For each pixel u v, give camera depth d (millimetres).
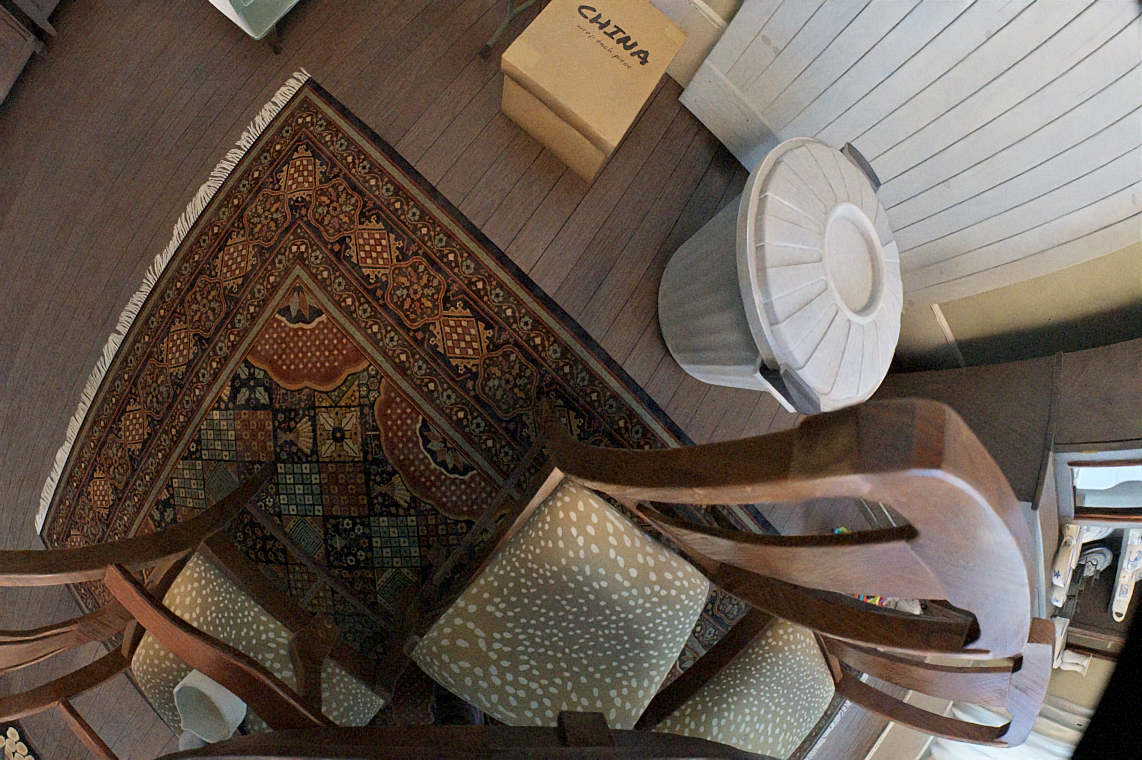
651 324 1092
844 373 538
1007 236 449
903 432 114
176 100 1186
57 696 327
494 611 540
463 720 706
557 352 1074
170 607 536
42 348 1059
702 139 1172
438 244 1109
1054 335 385
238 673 385
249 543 992
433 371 1064
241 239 1109
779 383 580
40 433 1014
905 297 878
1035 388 373
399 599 981
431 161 1149
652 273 1111
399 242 1110
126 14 1261
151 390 1045
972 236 558
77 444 1010
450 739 334
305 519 1007
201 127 1169
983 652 109
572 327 1083
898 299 557
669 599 538
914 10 426
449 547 1003
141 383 1047
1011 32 238
